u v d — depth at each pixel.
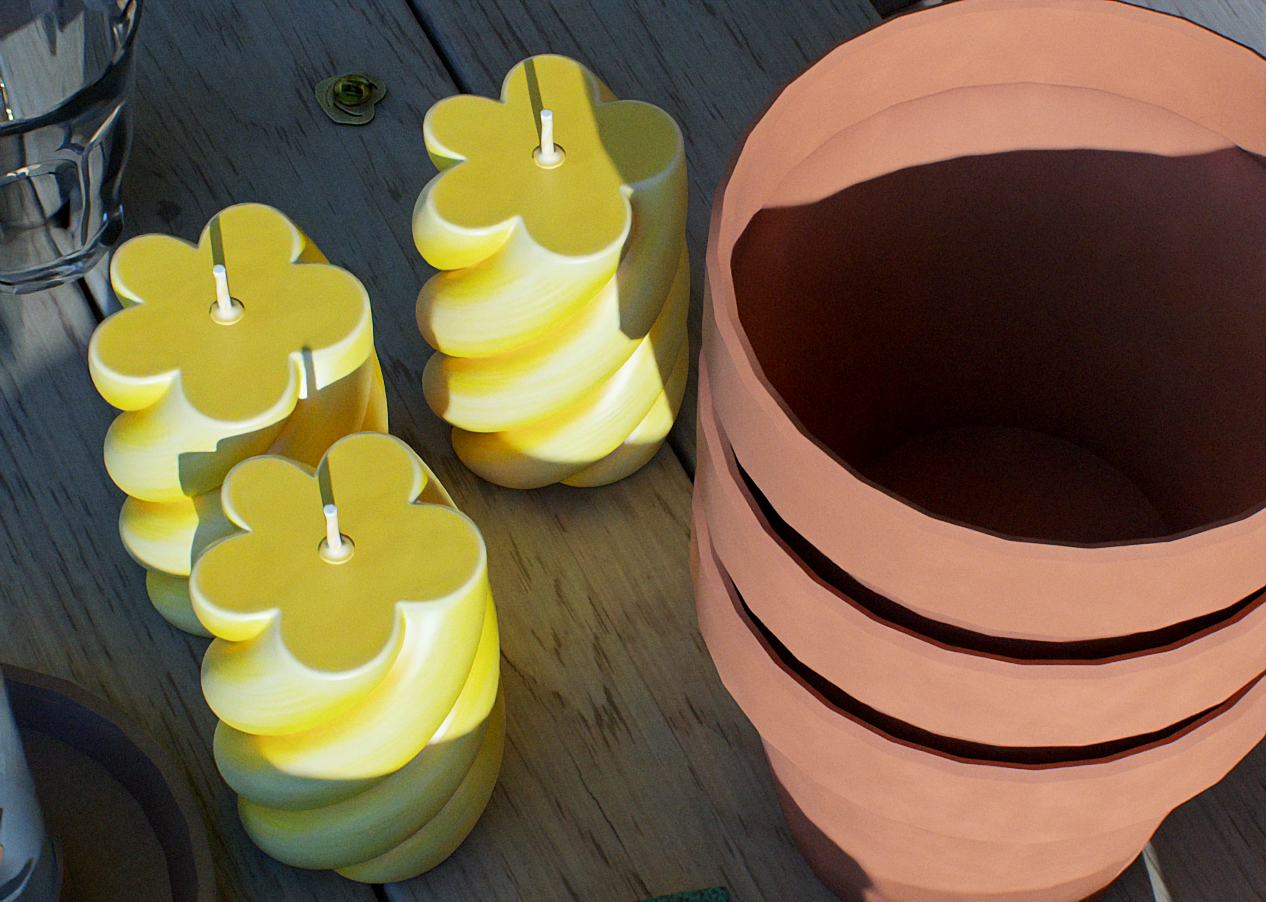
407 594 0.732
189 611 0.828
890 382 0.745
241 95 0.947
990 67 0.695
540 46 0.958
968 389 0.756
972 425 0.765
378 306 0.903
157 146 0.935
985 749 0.686
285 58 0.955
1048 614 0.620
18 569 0.853
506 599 0.849
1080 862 0.743
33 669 0.836
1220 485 0.723
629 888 0.802
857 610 0.648
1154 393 0.738
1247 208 0.690
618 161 0.804
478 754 0.791
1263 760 0.824
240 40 0.959
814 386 0.720
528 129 0.810
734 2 0.969
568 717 0.829
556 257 0.787
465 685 0.763
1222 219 0.696
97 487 0.868
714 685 0.835
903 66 0.686
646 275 0.808
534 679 0.835
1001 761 0.692
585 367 0.819
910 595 0.627
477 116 0.812
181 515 0.797
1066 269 0.728
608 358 0.819
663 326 0.836
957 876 0.744
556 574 0.854
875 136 0.695
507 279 0.796
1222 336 0.711
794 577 0.653
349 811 0.774
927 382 0.751
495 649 0.769
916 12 0.677
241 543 0.739
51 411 0.882
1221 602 0.628
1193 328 0.719
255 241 0.789
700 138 0.939
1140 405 0.743
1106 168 0.706
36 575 0.852
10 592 0.849
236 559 0.737
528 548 0.858
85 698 0.815
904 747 0.680
